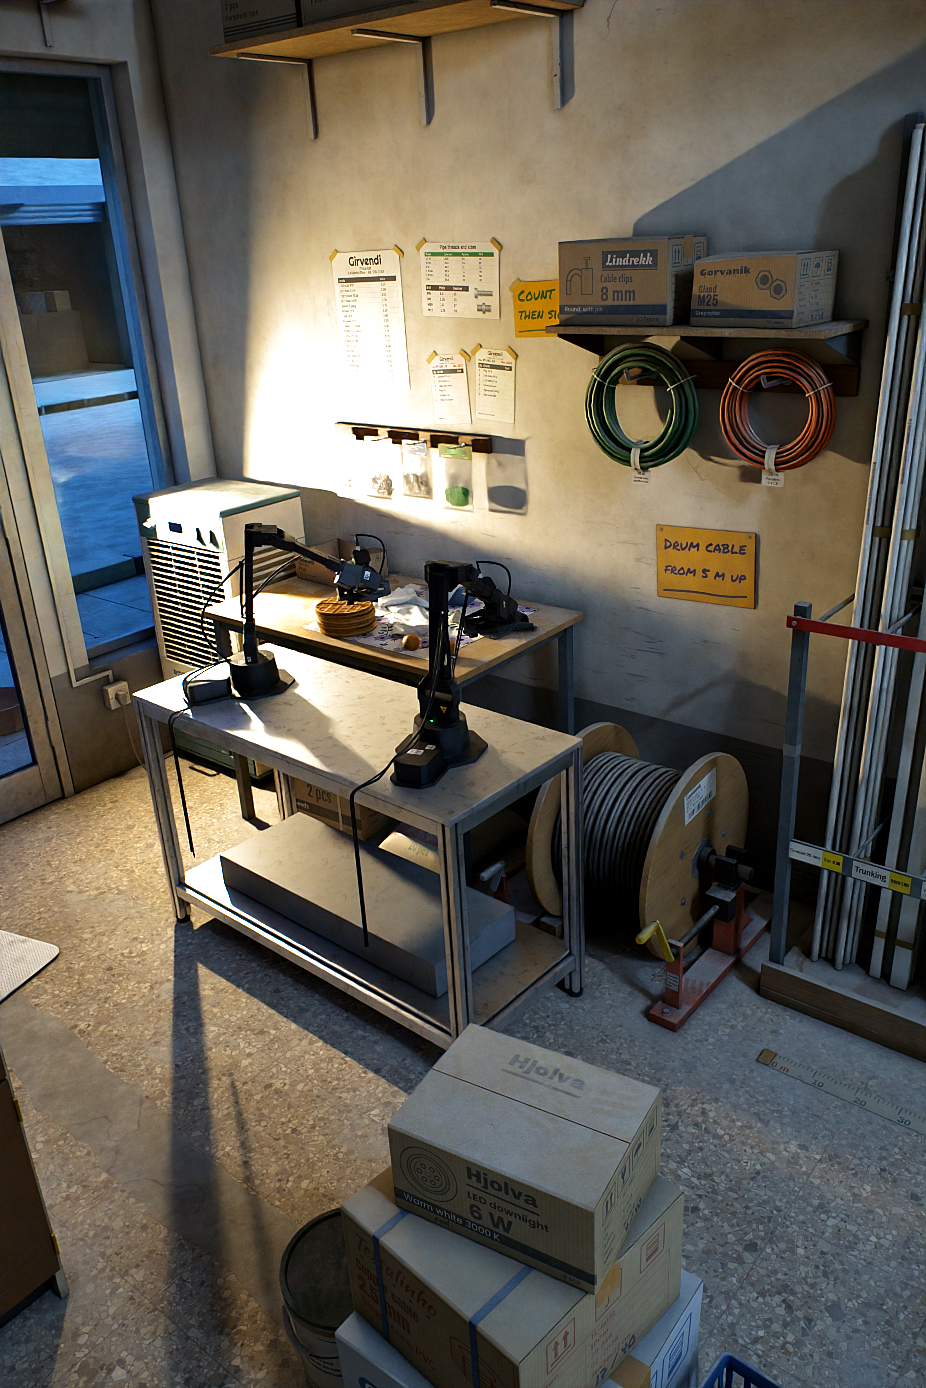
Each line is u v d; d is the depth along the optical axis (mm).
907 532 2497
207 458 4230
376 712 2808
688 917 2964
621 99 2753
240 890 3145
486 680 3740
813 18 2417
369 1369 1622
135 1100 2615
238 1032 2820
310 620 3404
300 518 3923
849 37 2385
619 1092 1561
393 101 3184
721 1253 2152
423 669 2985
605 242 2664
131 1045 2795
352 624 3231
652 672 3291
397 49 3116
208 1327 2060
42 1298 2134
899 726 2852
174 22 3620
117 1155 2460
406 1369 1591
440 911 2840
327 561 2900
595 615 3353
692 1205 2260
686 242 2637
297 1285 1880
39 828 3864
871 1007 2641
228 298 3906
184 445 4143
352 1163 2406
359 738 2669
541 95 2886
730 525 2963
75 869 3598
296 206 3556
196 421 4154
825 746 3008
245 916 3041
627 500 3141
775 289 2436
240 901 3110
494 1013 2619
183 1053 2758
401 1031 2793
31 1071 2724
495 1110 1539
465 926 2409
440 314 3336
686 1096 2539
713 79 2596
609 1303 1504
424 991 2699
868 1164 2334
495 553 3522
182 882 3225
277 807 3920
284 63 3389
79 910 3375
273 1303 2099
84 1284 2159
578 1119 1516
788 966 2906
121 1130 2528
